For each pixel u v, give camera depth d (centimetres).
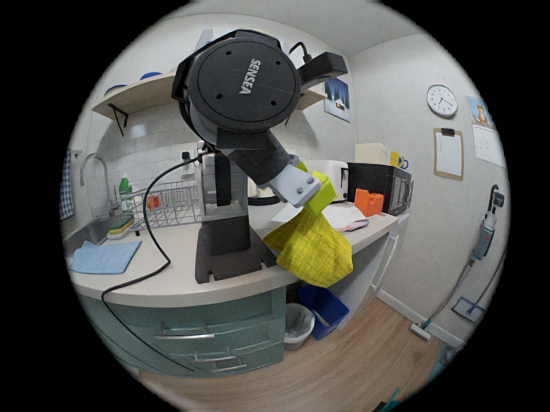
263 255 20.9
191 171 52.8
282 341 31.6
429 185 53.8
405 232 73.4
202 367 20.7
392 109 63.3
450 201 40.2
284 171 13.7
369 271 52.1
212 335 14.1
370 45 43.8
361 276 56.2
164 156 45.6
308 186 10.0
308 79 11.3
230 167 17.2
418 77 30.7
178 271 15.5
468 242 26.0
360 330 63.5
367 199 38.5
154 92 24.0
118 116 20.4
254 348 26.5
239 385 27.4
